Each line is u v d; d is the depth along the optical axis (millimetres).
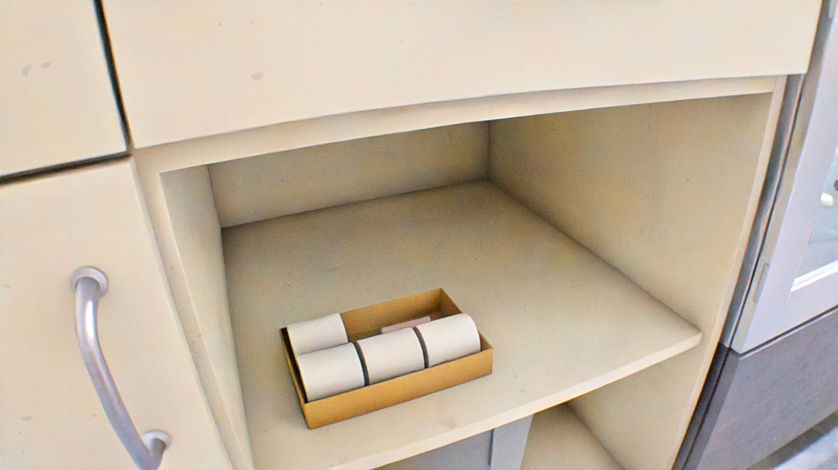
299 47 256
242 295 694
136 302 279
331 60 265
